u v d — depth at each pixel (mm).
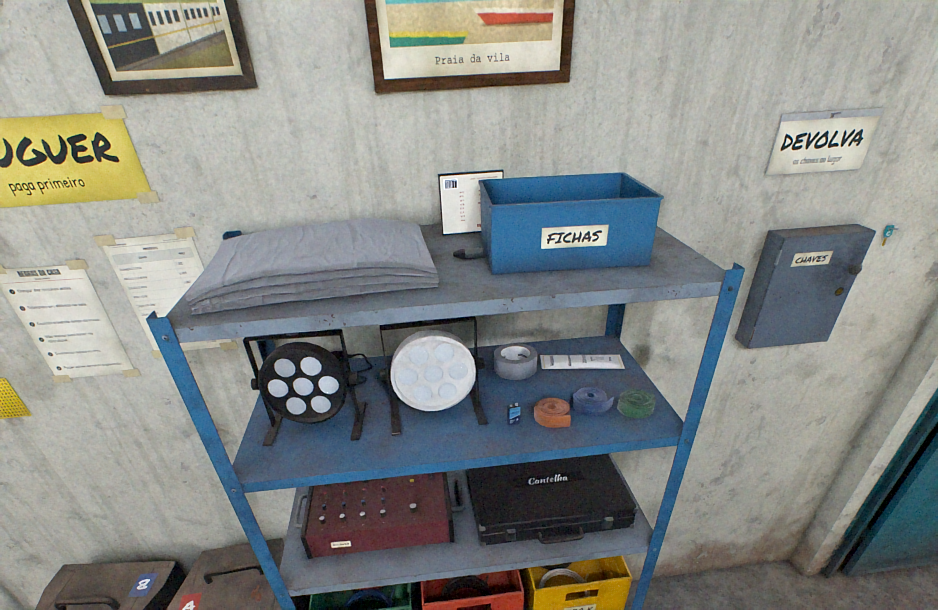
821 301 1430
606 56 1074
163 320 792
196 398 885
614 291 862
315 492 1390
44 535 1704
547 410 1132
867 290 1512
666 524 1264
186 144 1077
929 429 1739
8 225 1128
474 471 1457
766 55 1109
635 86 1114
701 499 2012
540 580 1692
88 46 950
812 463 1964
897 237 1417
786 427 1824
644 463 1846
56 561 1786
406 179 1174
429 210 1222
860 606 2149
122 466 1569
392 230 1044
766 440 1853
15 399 1383
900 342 1650
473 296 856
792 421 1810
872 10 1083
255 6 956
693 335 1534
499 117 1119
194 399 885
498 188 1039
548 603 1477
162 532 1762
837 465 1990
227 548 1726
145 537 1767
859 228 1341
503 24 1014
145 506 1680
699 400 1030
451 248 1066
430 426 1148
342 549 1311
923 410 1719
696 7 1041
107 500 1645
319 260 874
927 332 1600
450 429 1136
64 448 1503
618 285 872
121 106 1022
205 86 1008
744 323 1501
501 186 1037
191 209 1154
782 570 2312
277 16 969
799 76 1142
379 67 1025
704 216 1313
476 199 1105
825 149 1241
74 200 1113
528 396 1230
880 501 1960
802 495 2079
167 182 1115
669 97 1136
